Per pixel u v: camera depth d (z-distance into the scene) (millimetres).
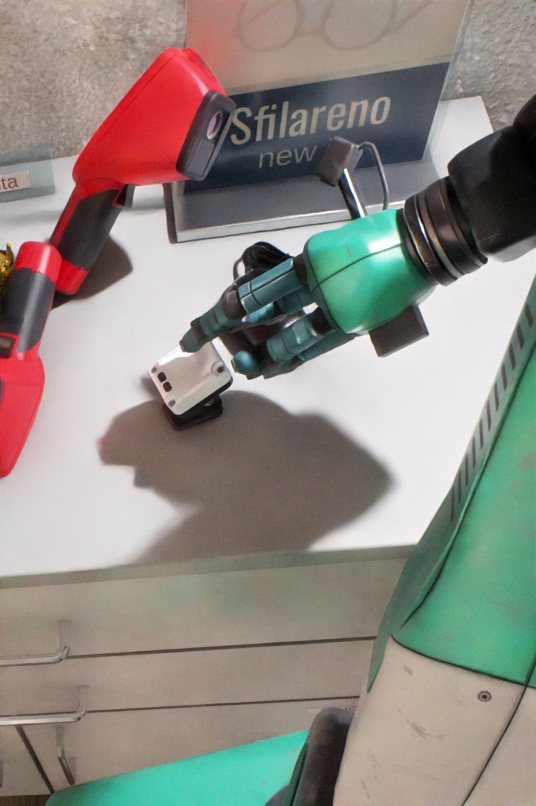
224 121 682
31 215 839
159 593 723
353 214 569
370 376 699
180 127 660
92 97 814
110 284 786
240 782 560
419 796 348
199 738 1098
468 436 662
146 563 662
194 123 655
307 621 775
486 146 494
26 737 1099
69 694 948
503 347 690
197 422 703
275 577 698
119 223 816
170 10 744
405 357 701
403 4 656
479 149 496
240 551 653
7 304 722
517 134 491
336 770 396
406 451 665
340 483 663
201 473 687
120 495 690
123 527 678
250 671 887
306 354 625
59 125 839
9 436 693
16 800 1473
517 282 714
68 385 745
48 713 1014
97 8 742
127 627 786
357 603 742
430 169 766
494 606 303
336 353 714
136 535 673
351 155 563
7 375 680
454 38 676
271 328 694
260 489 672
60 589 716
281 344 592
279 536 652
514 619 302
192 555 658
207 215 786
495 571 297
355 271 537
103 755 1168
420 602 324
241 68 697
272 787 555
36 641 815
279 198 780
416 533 636
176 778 568
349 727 416
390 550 641
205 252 783
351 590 719
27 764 1208
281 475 674
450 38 676
